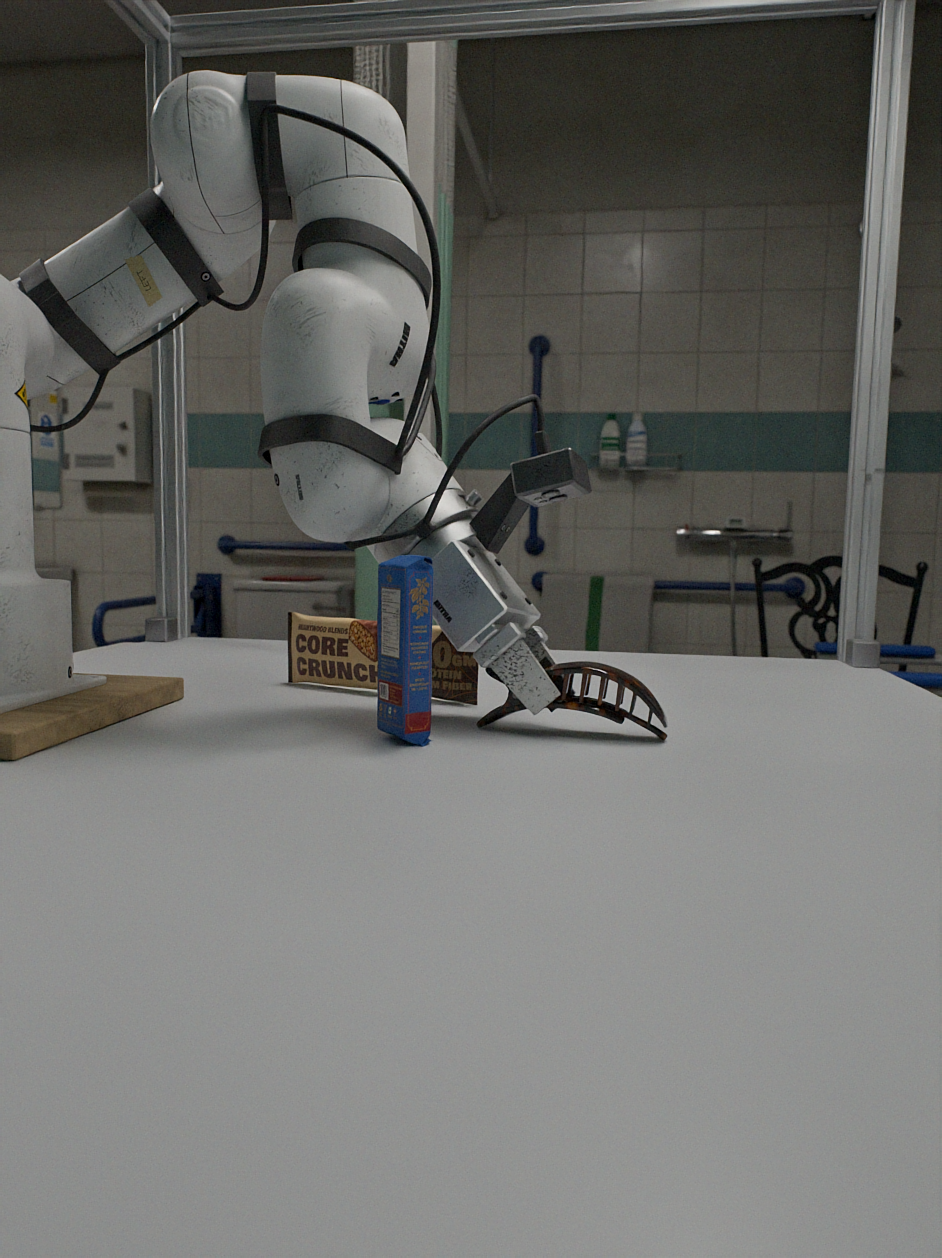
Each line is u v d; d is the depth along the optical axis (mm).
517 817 413
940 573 3091
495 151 3168
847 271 3038
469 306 3231
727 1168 184
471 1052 223
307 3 2966
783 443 3123
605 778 483
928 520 3080
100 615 2716
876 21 924
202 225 636
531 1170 182
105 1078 210
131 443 3336
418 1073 214
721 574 3198
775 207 3050
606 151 3115
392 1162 184
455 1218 169
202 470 3439
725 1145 191
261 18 992
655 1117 199
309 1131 193
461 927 295
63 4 2996
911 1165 185
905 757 544
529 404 3236
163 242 665
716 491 3172
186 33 1006
